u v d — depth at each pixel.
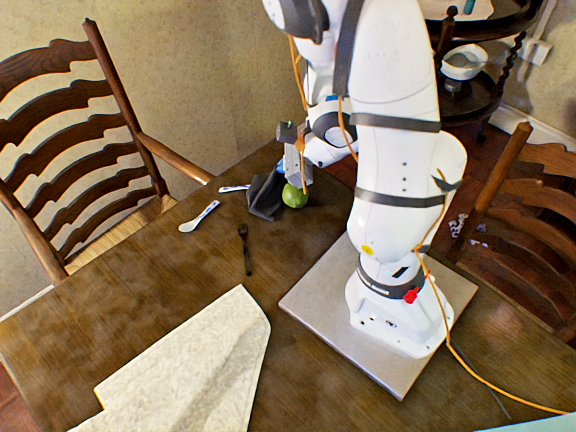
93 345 0.956
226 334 0.949
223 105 1.822
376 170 0.638
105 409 0.868
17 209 1.236
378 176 0.639
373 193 0.642
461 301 0.981
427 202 0.647
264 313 0.992
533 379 0.899
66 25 1.237
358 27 0.532
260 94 1.934
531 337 0.950
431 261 1.041
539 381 0.897
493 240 1.289
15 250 1.553
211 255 1.083
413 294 0.844
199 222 1.141
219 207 1.168
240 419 0.860
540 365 0.915
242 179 1.224
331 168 2.276
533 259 1.235
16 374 0.923
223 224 1.136
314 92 0.959
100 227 1.756
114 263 1.074
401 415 0.864
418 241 0.672
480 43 2.246
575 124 2.141
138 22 1.372
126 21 1.345
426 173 0.631
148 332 0.971
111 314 0.997
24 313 1.002
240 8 1.599
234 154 2.052
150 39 1.432
